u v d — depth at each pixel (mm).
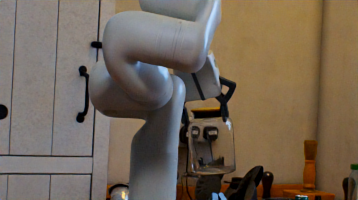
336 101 2702
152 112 1714
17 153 2046
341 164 2668
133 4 2473
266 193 2588
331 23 2740
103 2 2139
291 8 2728
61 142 2096
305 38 2756
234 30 2632
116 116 1744
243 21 2646
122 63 1459
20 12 2041
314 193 2540
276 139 2713
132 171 1729
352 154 2624
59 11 2086
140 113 1725
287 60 2725
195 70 1452
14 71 2038
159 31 1430
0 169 2028
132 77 1481
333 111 2713
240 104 2648
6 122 2032
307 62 2761
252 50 2664
